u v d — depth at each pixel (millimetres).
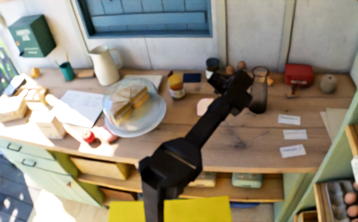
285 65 1176
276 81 1192
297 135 923
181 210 739
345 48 1129
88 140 875
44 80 1241
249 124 981
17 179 1580
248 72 1254
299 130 942
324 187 778
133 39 1183
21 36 1051
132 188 1153
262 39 1138
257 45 1161
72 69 1227
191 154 465
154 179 418
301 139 909
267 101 1083
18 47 1101
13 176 1596
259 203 1322
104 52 1103
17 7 1076
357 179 490
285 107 1050
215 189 1159
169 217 718
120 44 1208
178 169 435
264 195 1123
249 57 1209
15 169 1654
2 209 1340
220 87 749
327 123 963
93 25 1194
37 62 1331
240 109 578
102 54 1098
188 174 430
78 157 1170
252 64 1235
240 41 1154
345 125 591
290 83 1150
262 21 1078
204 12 1104
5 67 1757
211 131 522
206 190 1155
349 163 710
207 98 1027
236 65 1246
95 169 1147
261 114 1022
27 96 1120
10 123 964
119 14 1138
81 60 1295
